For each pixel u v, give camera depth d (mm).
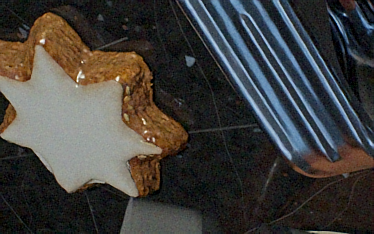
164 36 225
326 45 155
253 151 237
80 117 240
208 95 231
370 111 198
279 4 149
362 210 235
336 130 163
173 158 252
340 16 199
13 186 291
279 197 244
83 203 281
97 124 239
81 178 257
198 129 240
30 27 242
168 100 238
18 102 247
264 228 67
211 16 157
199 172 251
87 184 260
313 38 152
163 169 256
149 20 223
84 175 256
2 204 300
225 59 162
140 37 228
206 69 226
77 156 251
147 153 240
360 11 195
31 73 240
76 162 253
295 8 150
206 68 226
